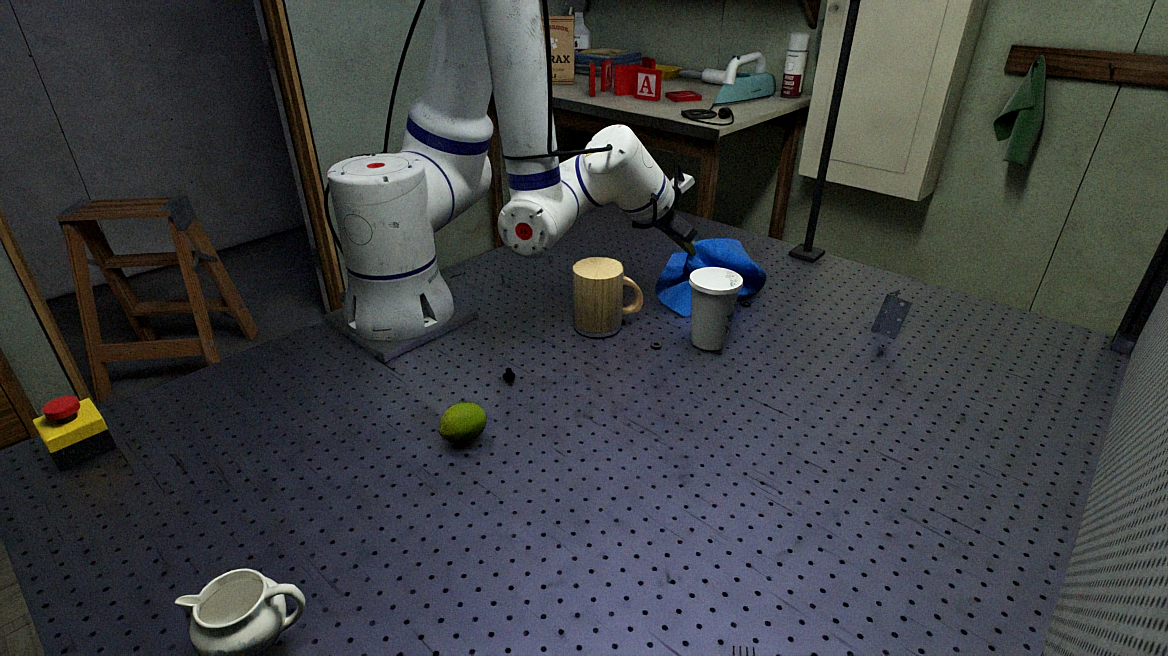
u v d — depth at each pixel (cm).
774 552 74.1
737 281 105.5
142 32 266.3
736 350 111.0
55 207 265.5
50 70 249.6
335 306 252.7
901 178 197.1
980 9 175.5
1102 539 58.6
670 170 277.6
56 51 249.0
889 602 68.3
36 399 186.8
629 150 104.3
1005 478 84.0
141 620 67.3
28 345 180.9
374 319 110.3
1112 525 56.9
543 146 97.5
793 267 139.2
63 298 278.4
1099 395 99.1
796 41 209.3
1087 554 62.8
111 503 81.5
